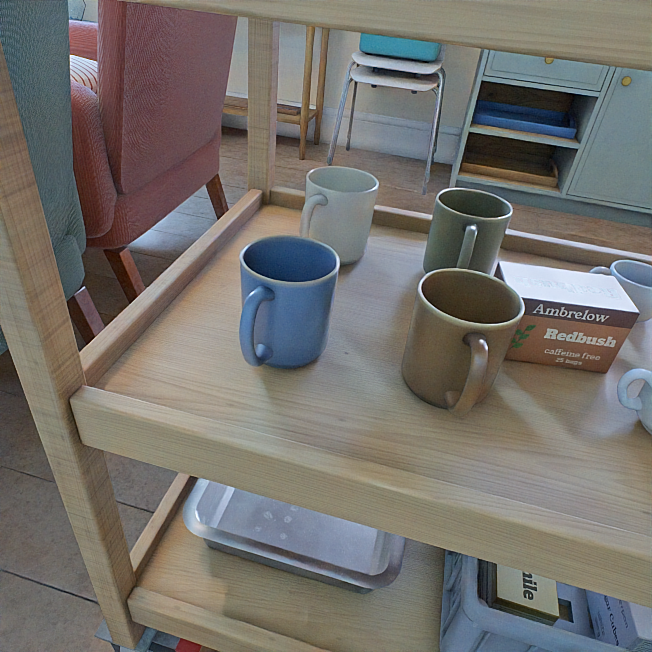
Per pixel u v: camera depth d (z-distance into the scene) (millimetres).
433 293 443
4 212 284
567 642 464
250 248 441
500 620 473
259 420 405
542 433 421
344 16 193
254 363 418
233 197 2110
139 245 1722
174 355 459
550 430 424
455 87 2513
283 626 574
